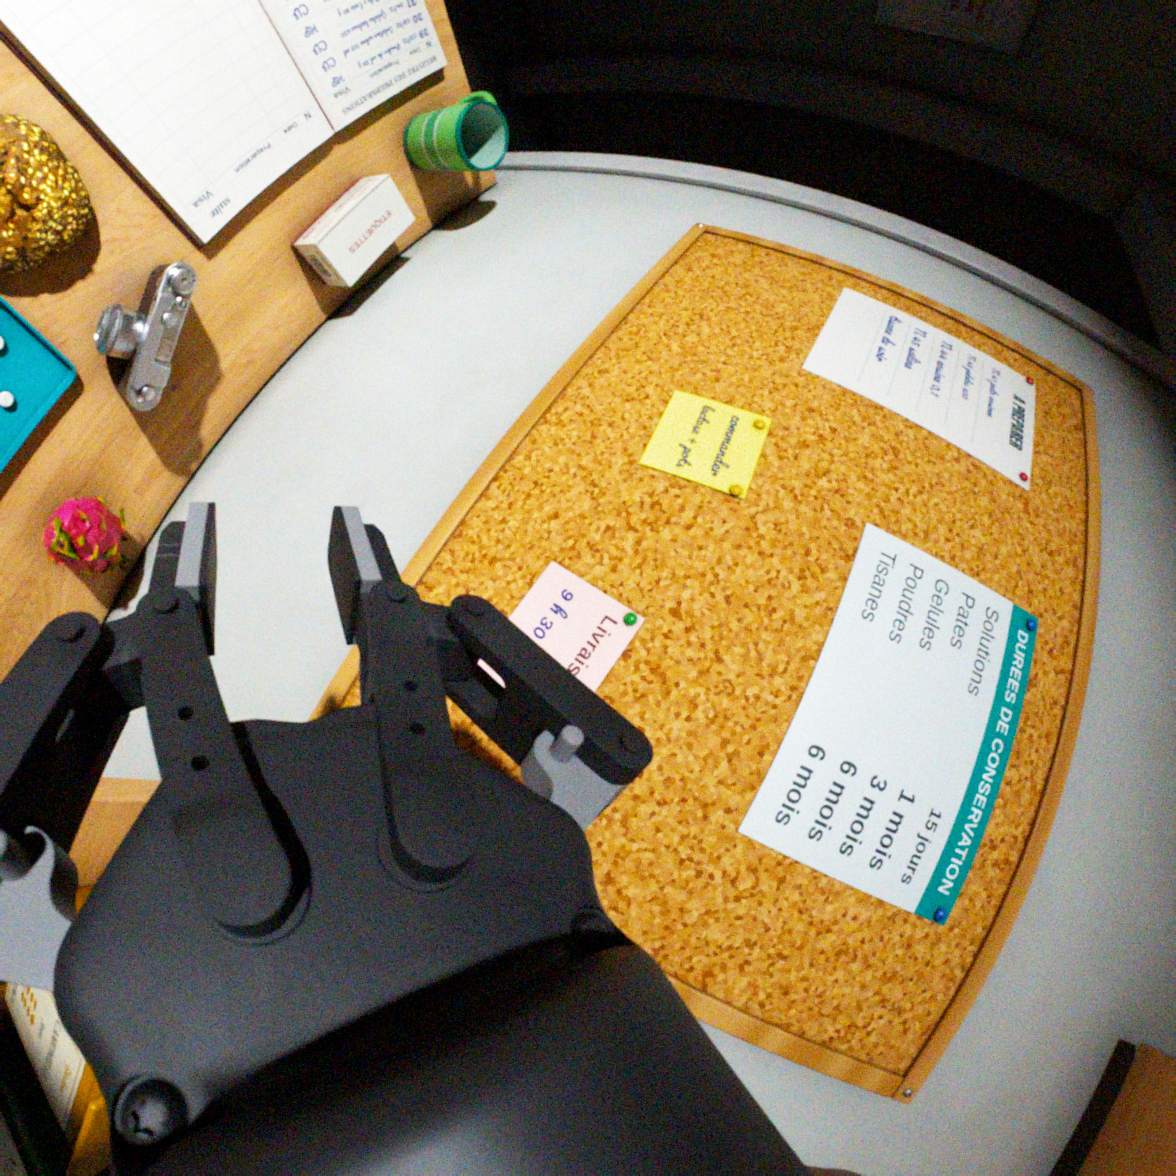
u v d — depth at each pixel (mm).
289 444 396
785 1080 170
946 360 298
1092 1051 123
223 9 156
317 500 361
